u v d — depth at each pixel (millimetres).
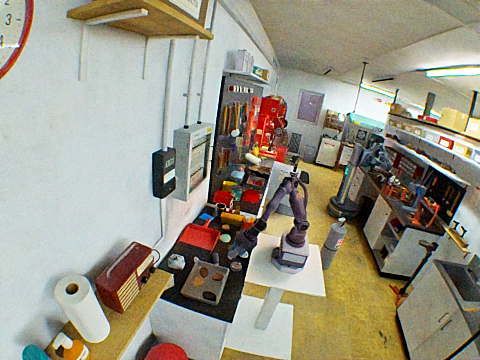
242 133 2591
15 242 361
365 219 3957
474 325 848
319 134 6651
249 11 1682
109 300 612
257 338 1675
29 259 406
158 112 901
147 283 802
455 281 1514
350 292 2272
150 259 793
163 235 1218
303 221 1238
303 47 3054
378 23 1341
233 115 2069
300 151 6919
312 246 1602
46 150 422
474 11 486
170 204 1268
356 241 3243
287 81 6204
